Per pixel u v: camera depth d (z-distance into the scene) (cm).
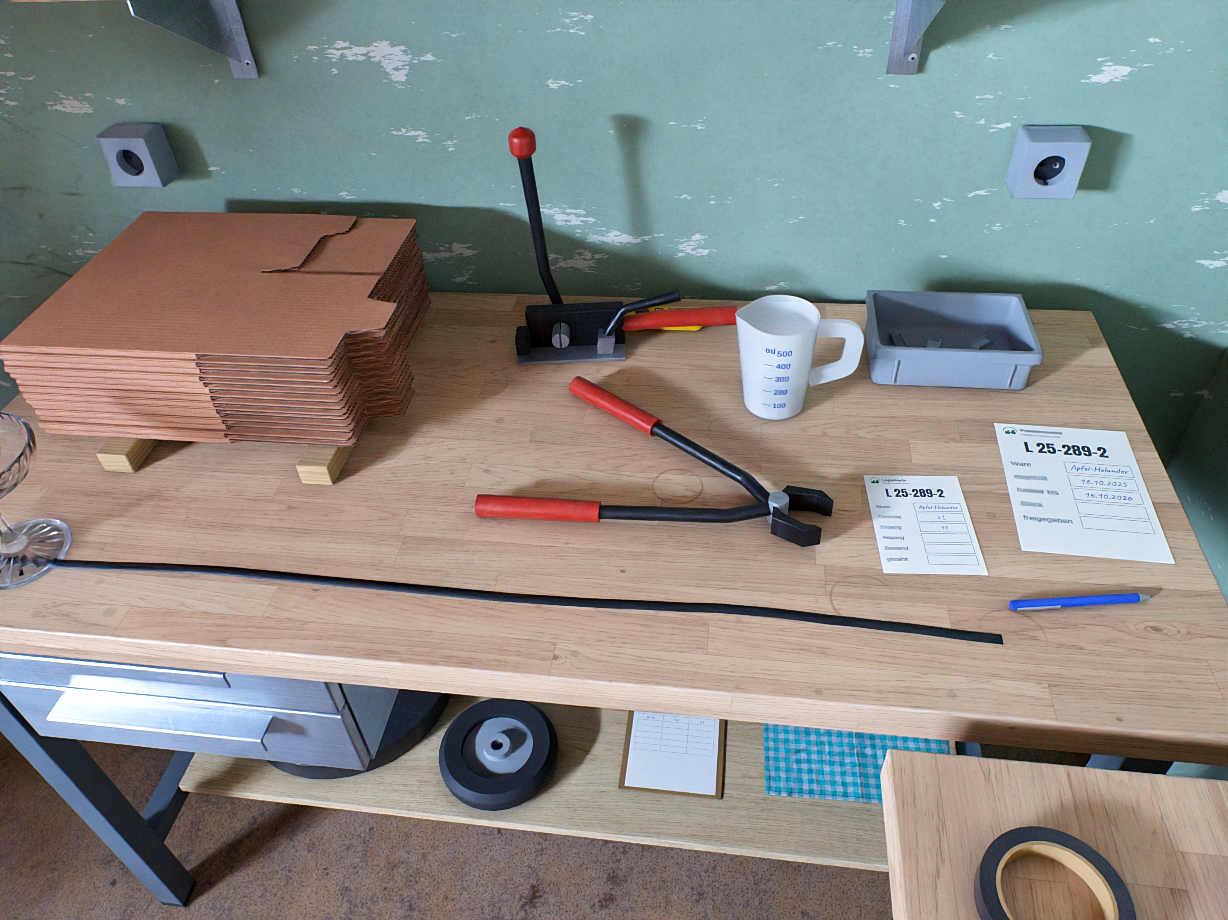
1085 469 102.8
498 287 140.6
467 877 157.8
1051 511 98.3
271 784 151.2
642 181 125.4
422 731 154.8
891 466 105.0
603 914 152.0
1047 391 113.6
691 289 135.9
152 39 121.7
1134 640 85.4
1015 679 83.0
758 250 130.0
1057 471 102.8
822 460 106.4
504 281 139.7
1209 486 132.6
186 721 106.7
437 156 127.3
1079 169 109.9
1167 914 65.5
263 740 111.1
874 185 121.2
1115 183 116.5
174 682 97.7
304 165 131.1
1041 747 82.2
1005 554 94.2
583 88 117.9
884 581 92.4
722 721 155.1
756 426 111.6
